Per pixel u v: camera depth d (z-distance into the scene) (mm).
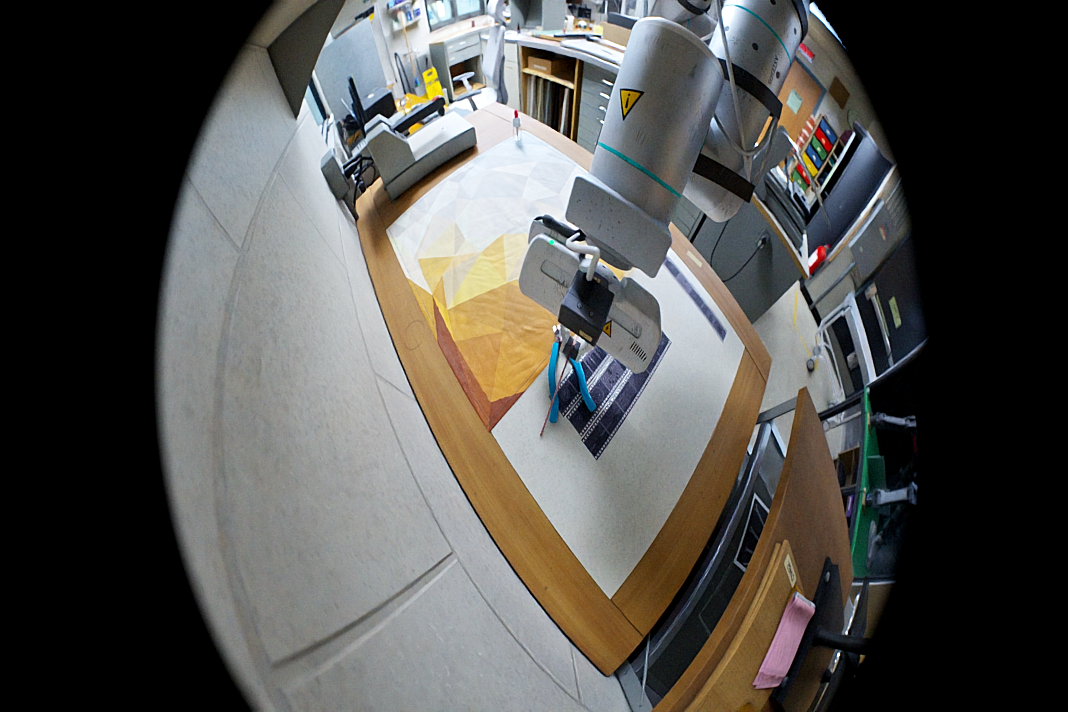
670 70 97
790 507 197
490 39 1081
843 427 1102
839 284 992
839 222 766
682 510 303
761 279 939
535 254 269
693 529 293
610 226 175
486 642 133
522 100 1731
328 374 143
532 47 1298
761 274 925
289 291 114
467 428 342
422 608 106
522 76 1485
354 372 193
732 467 317
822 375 1307
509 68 1486
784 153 469
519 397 355
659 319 242
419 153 478
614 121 148
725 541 299
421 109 421
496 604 190
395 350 387
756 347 383
